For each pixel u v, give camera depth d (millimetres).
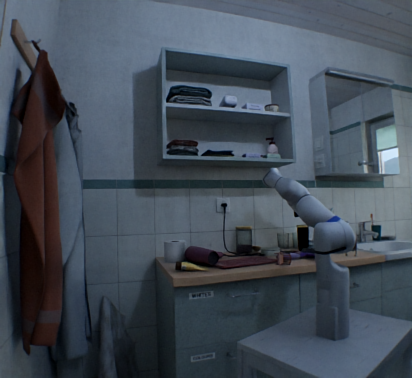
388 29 1921
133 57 1613
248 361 760
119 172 1550
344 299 775
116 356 1438
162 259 1481
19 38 875
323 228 801
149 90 1626
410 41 2053
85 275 1329
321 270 802
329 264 779
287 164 1693
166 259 1392
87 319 1316
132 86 1601
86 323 1308
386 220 2048
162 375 1425
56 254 916
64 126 1306
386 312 1371
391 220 2063
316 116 1864
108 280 1488
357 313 949
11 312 838
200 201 1657
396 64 2220
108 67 1570
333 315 767
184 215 1625
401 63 2241
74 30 1529
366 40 2082
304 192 1185
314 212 953
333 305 775
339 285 775
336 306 772
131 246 1533
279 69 1683
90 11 1560
